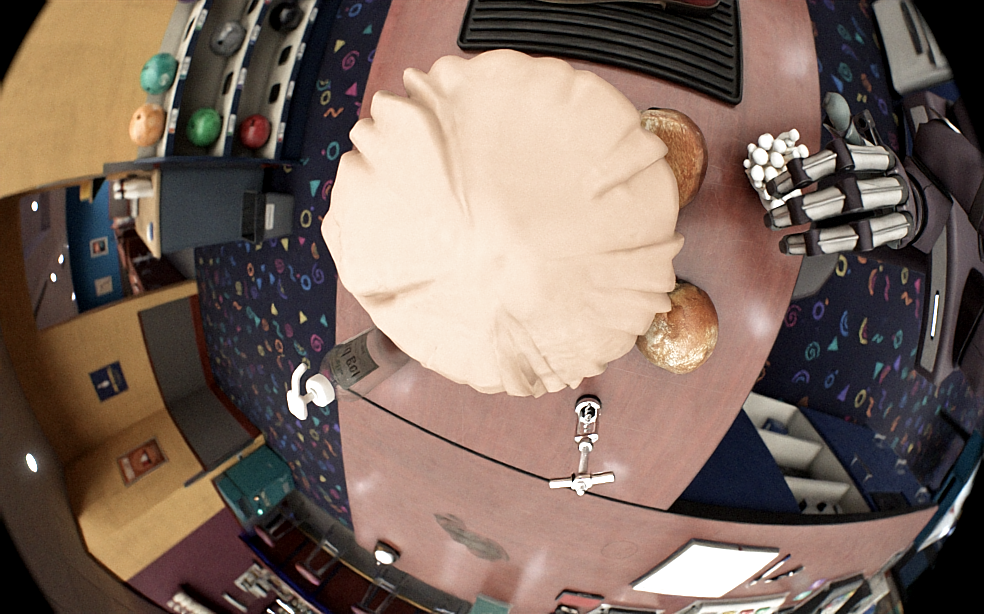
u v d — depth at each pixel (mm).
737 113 213
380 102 163
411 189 156
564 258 158
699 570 342
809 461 591
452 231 155
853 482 317
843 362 733
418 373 449
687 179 207
